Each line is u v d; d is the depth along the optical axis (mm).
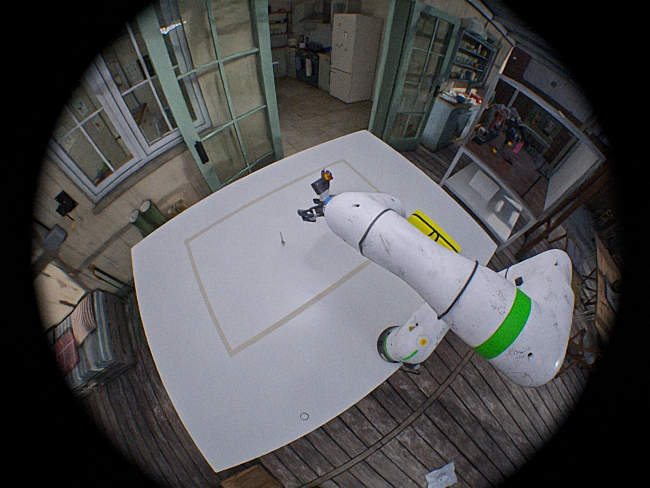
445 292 257
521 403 1047
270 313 774
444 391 1252
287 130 2876
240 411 563
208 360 652
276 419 562
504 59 2273
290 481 843
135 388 1039
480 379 1266
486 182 1906
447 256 277
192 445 894
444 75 1798
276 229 968
